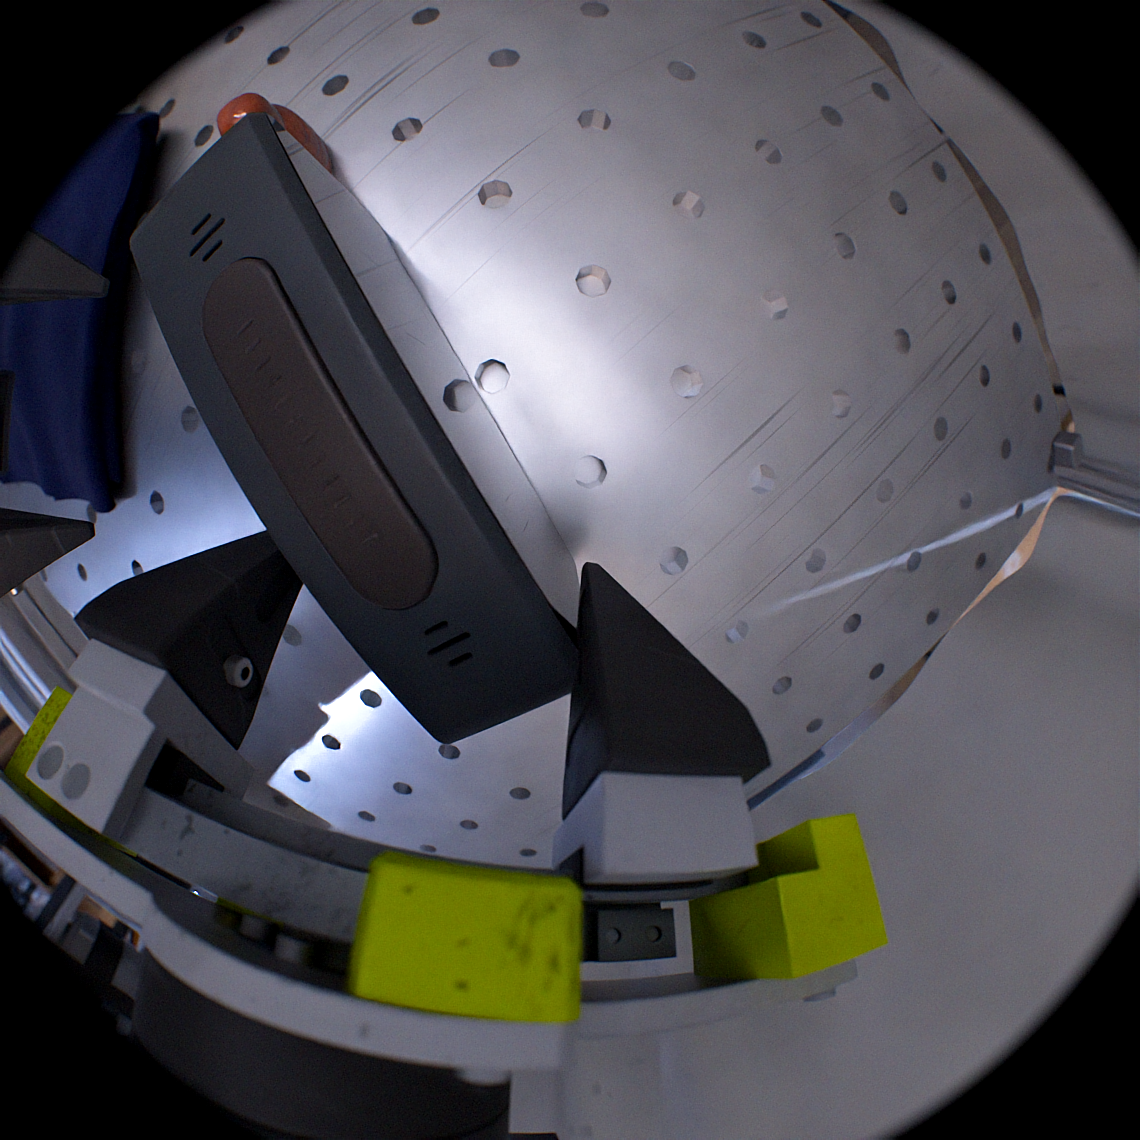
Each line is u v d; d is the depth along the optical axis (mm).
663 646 75
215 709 55
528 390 137
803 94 84
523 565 79
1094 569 131
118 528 137
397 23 63
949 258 113
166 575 55
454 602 78
